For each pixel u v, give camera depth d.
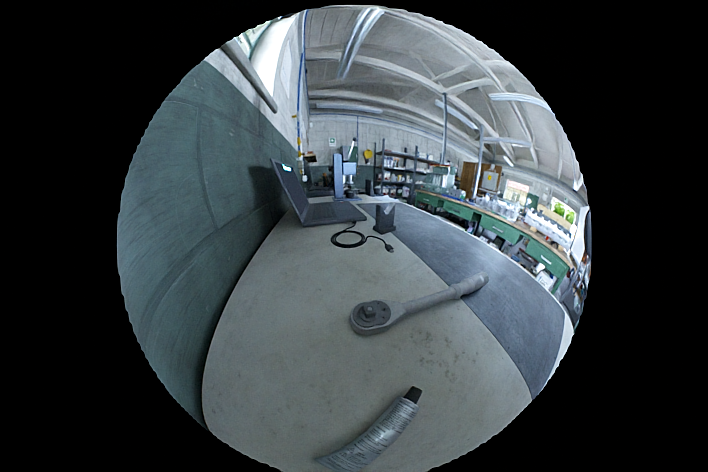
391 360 0.101
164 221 0.053
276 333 0.122
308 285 0.197
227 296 0.167
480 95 1.229
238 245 0.231
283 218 0.511
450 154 3.394
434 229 0.400
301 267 0.236
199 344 0.069
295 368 0.091
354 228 0.401
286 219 0.496
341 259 0.260
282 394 0.064
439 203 1.729
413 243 0.314
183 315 0.063
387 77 1.611
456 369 0.077
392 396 0.069
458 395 0.051
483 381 0.050
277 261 0.249
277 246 0.304
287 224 0.443
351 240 0.331
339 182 0.755
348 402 0.066
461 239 0.337
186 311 0.070
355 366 0.098
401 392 0.071
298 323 0.138
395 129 2.710
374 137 2.740
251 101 0.183
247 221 0.277
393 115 2.481
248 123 0.213
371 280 0.209
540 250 0.435
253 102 0.194
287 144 0.672
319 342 0.120
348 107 1.952
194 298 0.092
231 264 0.198
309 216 0.461
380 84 1.950
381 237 0.347
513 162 2.602
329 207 0.570
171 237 0.066
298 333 0.127
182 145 0.051
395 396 0.068
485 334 0.099
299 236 0.354
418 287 0.190
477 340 0.097
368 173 3.212
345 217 0.442
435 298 0.144
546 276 0.376
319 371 0.091
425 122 2.697
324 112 2.151
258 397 0.052
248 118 0.204
